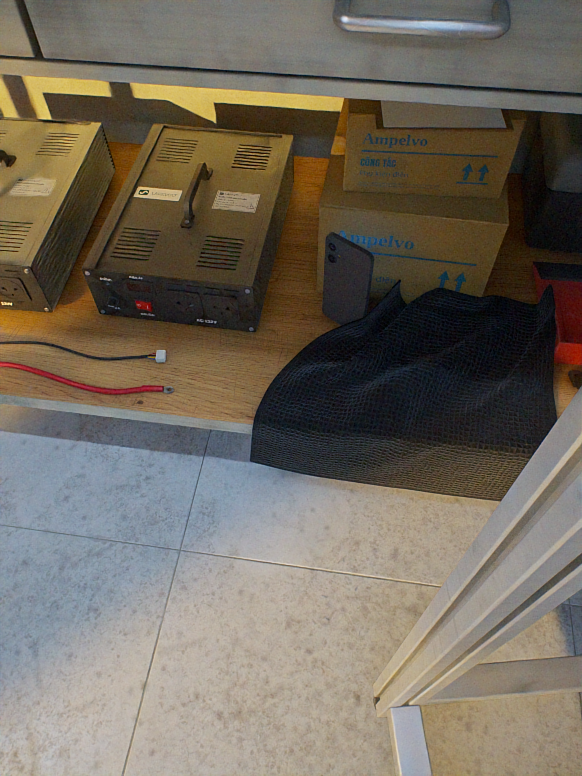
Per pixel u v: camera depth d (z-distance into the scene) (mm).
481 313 947
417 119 731
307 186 1138
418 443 824
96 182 1082
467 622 368
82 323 951
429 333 921
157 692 832
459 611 384
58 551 947
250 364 901
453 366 870
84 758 789
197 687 835
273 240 980
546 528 250
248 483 1009
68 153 1032
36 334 939
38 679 843
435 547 943
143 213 941
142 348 921
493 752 787
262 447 897
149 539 956
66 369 900
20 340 933
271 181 976
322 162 1179
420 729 683
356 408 838
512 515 286
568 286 978
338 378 870
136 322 951
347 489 1001
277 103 1154
